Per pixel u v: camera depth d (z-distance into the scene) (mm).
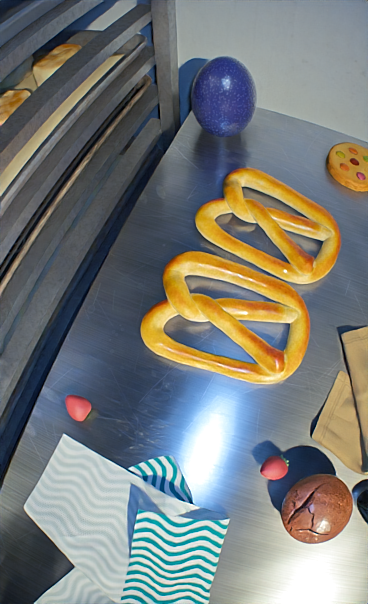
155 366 399
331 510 292
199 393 387
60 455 359
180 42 555
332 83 522
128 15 404
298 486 314
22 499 340
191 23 513
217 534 311
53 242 444
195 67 595
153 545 302
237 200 450
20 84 460
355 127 579
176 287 403
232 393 386
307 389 385
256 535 325
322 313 419
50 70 412
